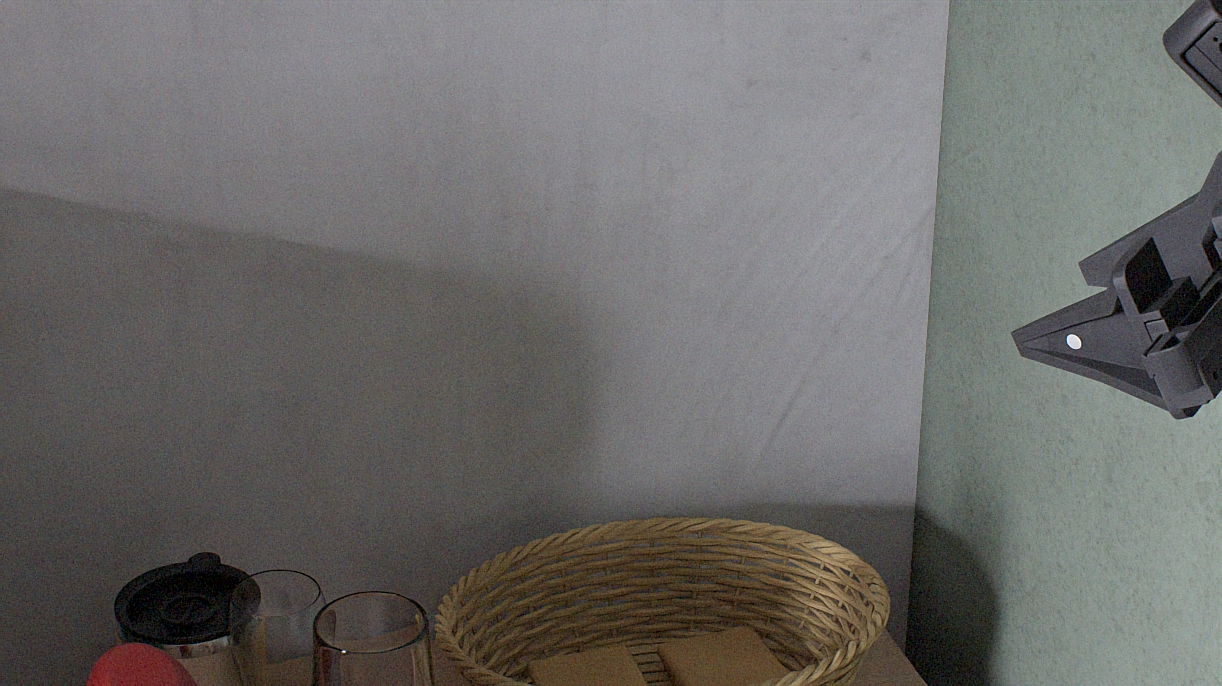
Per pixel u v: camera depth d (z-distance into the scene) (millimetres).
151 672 1114
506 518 1457
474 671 1305
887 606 1366
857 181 1426
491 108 1335
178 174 1298
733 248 1423
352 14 1291
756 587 1449
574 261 1394
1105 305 861
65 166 1278
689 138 1380
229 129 1295
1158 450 1216
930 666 1549
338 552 1430
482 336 1397
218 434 1370
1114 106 1214
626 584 1452
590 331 1418
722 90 1373
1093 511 1295
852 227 1439
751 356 1459
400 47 1306
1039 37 1285
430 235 1358
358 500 1419
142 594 1325
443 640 1333
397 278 1364
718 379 1460
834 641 1417
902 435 1515
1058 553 1344
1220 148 1120
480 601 1396
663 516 1490
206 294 1331
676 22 1345
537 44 1328
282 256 1335
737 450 1484
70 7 1241
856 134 1412
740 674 1392
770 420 1482
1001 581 1424
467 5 1307
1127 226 1217
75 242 1299
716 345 1449
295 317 1353
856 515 1531
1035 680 1395
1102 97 1225
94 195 1290
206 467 1377
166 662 1121
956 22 1384
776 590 1445
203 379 1352
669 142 1377
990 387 1404
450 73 1320
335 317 1362
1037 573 1374
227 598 1326
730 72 1369
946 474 1483
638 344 1432
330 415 1389
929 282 1471
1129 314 840
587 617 1487
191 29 1265
